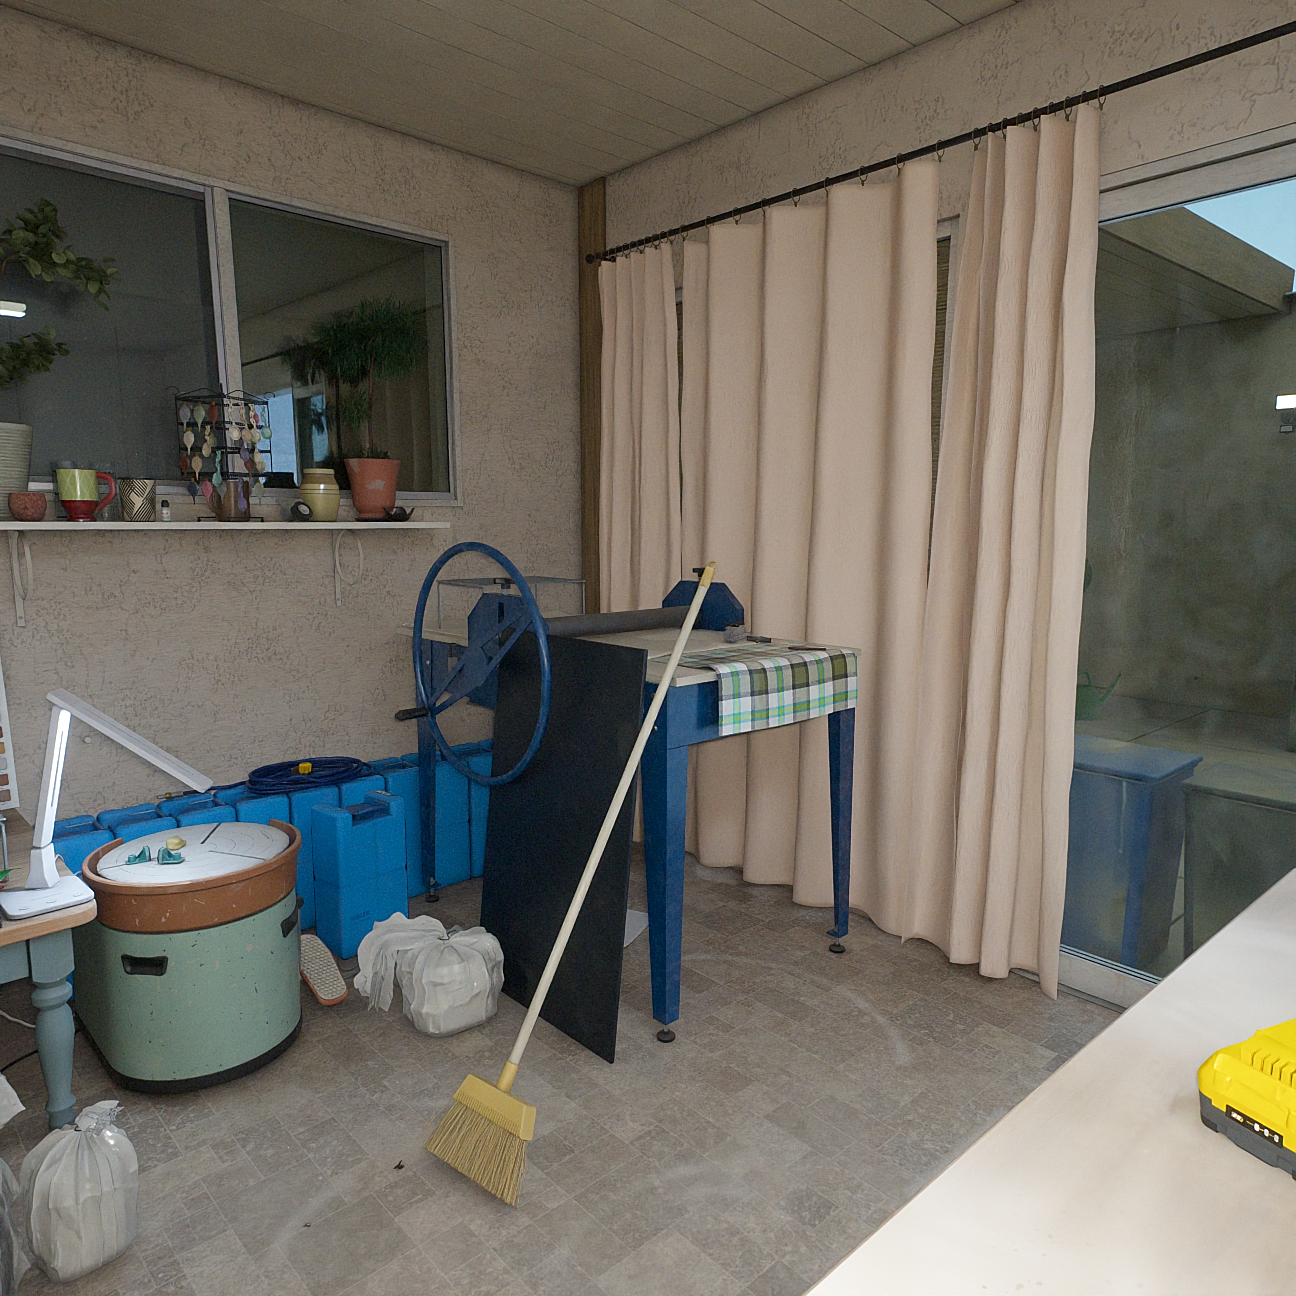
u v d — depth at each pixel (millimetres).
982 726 2482
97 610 2693
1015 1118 650
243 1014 2106
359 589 3214
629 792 2141
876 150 2689
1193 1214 566
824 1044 2266
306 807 2838
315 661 3137
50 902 1890
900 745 2702
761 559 2980
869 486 2766
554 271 3606
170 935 2014
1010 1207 568
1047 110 2242
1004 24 2398
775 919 2957
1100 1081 693
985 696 2471
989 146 2303
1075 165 2161
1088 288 2210
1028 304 2268
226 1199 1771
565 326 3670
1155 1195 581
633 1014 2397
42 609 2607
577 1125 1968
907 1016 2395
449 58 2635
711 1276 1588
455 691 2829
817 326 2851
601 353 3618
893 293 2615
